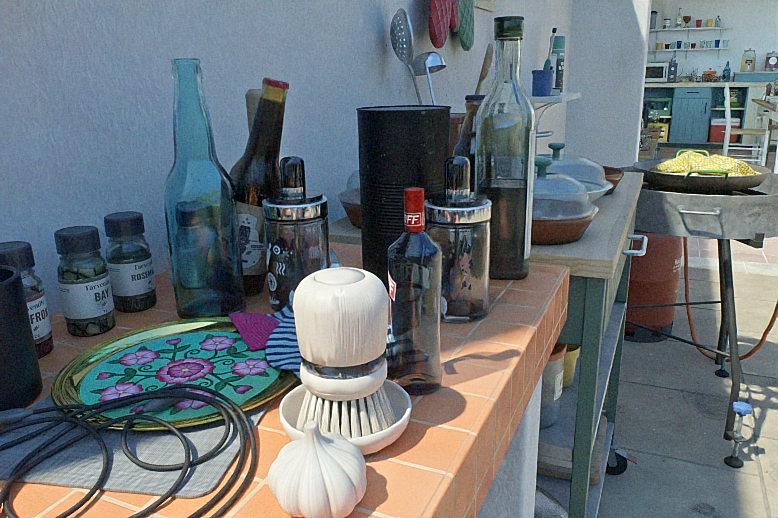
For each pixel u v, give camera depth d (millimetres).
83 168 671
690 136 8773
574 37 3483
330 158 1158
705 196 1645
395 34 1256
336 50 1139
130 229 634
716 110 9036
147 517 348
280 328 568
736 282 3299
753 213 1637
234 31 875
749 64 8445
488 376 502
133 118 726
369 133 641
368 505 355
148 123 748
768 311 2896
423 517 345
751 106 8371
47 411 442
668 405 2111
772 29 8509
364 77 1251
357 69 1220
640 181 1416
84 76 660
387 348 490
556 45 2630
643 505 1628
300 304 385
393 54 1366
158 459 397
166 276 774
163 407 451
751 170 1827
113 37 689
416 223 448
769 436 1915
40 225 631
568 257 859
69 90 645
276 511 351
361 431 406
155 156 764
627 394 2189
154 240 776
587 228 1004
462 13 1635
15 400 458
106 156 697
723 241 1774
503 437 505
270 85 626
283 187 623
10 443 412
